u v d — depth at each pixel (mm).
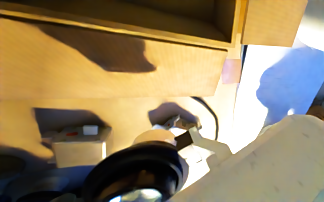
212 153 80
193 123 272
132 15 103
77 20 73
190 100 243
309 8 385
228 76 249
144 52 97
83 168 224
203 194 53
